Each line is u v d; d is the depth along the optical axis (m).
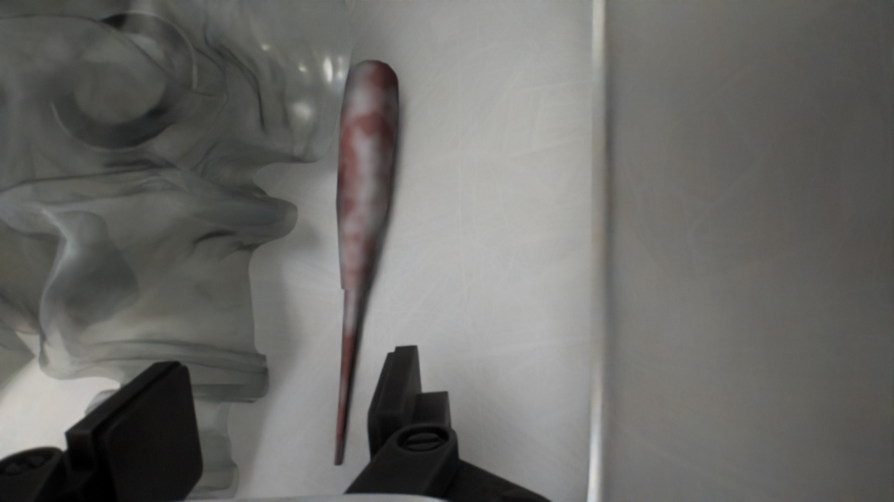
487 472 0.112
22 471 0.115
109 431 0.125
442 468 0.105
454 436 0.114
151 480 0.139
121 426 0.129
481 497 0.104
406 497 0.084
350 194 0.239
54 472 0.114
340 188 0.243
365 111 0.241
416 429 0.118
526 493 0.101
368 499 0.084
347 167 0.240
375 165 0.240
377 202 0.241
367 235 0.240
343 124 0.245
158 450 0.143
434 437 0.115
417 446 0.112
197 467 0.161
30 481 0.110
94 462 0.123
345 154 0.242
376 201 0.241
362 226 0.238
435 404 0.141
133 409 0.134
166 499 0.145
